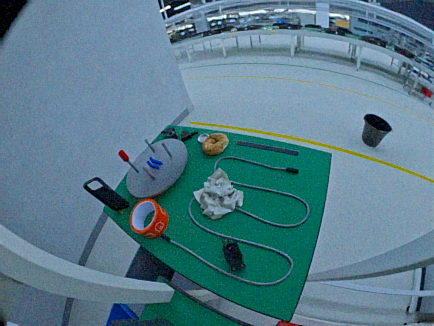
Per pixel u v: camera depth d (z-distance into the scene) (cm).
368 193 119.6
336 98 208.7
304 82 245.4
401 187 116.7
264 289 28.1
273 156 47.3
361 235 101.5
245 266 30.1
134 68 116.7
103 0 39.3
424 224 91.7
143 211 38.8
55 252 67.8
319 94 217.2
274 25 370.5
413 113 184.7
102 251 111.3
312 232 33.7
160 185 41.7
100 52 73.9
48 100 47.6
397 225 98.8
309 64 308.5
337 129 167.8
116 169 137.3
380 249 92.2
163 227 36.9
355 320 67.9
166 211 40.7
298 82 246.3
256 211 38.2
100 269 100.2
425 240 11.7
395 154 139.2
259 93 230.6
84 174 101.5
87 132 95.4
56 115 60.1
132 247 113.9
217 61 388.9
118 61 96.3
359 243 98.6
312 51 395.6
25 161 39.1
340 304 77.3
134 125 145.1
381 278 80.0
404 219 99.8
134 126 145.5
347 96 212.1
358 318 68.1
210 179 43.1
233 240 34.8
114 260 106.5
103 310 76.3
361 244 97.8
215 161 48.7
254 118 192.1
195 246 34.7
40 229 54.7
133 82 123.5
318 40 553.8
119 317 50.6
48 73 36.7
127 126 137.0
